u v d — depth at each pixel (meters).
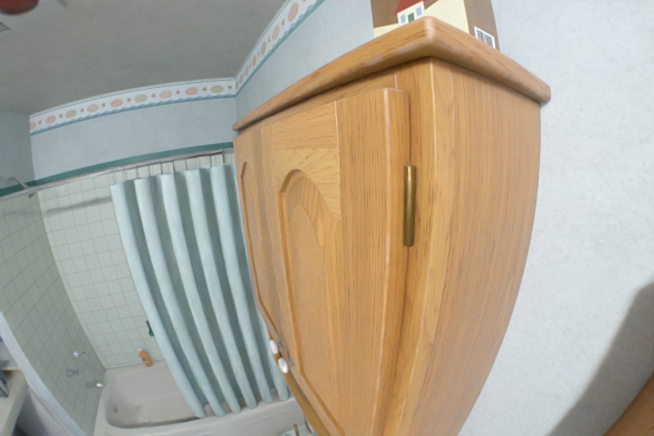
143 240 1.009
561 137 0.189
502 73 0.135
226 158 1.704
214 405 1.233
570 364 0.189
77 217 1.296
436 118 0.131
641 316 0.117
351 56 0.159
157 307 1.040
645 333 0.109
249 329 1.223
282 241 0.373
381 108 0.140
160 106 1.425
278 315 0.491
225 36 0.917
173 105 1.463
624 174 0.133
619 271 0.145
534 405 0.227
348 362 0.240
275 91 0.909
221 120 1.633
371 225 0.171
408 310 0.179
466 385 0.262
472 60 0.120
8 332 0.612
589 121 0.156
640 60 0.085
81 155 1.239
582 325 0.182
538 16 0.163
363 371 0.214
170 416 1.517
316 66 0.609
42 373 0.751
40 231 1.109
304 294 0.324
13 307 0.696
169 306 1.022
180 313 1.061
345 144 0.181
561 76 0.169
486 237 0.183
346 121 0.174
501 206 0.186
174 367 1.097
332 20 0.500
